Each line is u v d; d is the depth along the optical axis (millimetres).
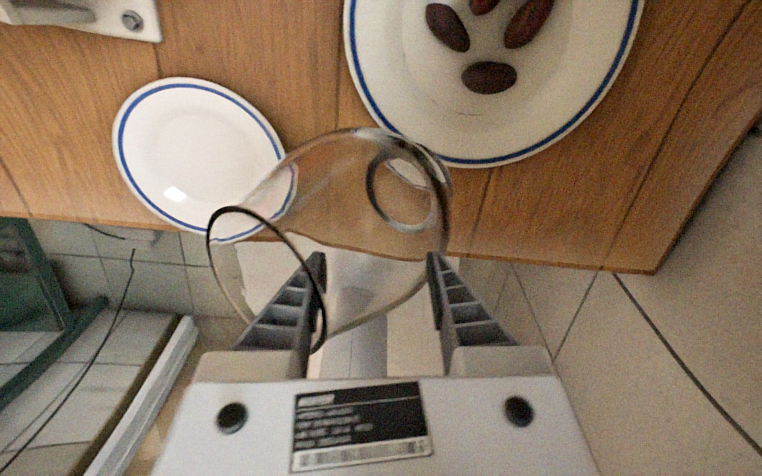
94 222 376
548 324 657
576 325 574
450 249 393
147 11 277
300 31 291
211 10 284
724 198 359
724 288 351
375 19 276
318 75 307
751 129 353
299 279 147
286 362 107
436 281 146
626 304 472
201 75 307
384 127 311
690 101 318
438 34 276
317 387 87
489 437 80
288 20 287
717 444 353
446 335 129
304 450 77
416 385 88
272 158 331
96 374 1343
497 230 382
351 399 85
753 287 329
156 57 300
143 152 329
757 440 327
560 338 615
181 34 292
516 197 363
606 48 285
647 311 436
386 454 76
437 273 146
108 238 1409
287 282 141
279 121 326
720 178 365
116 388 1309
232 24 288
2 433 1200
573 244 390
